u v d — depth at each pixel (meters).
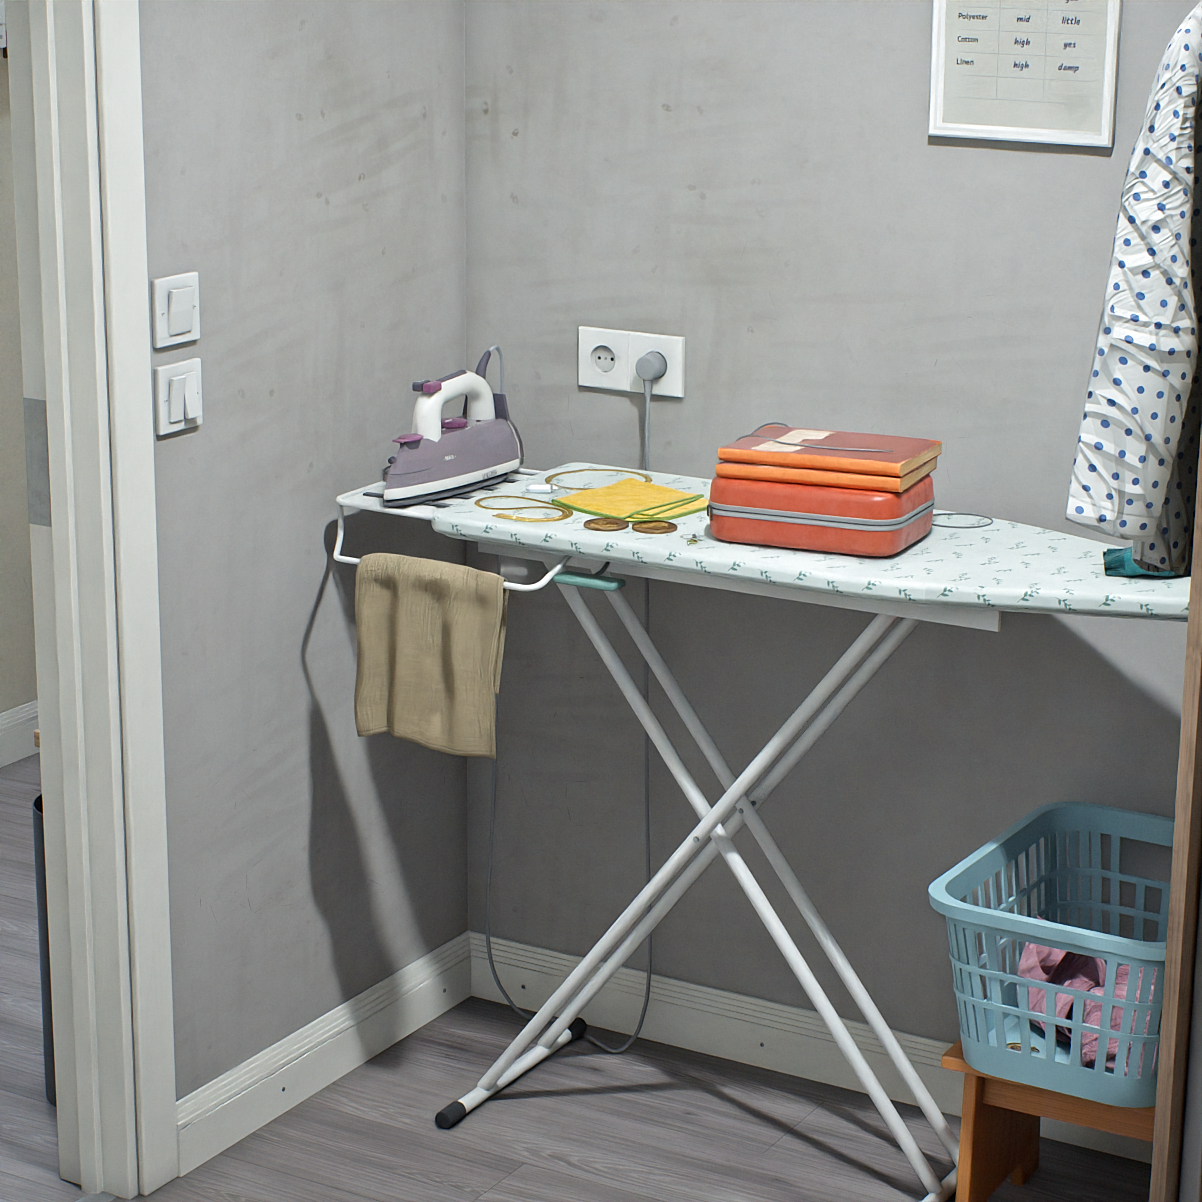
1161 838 3.657
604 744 4.121
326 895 3.974
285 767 3.842
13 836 5.008
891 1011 3.974
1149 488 2.885
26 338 3.427
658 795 4.093
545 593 4.114
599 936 4.204
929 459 3.509
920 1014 3.950
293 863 3.891
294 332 3.718
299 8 3.628
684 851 3.688
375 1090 4.003
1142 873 3.727
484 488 3.857
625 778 4.115
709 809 3.707
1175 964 3.051
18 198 3.383
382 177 3.844
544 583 3.551
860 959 3.980
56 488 3.443
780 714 3.956
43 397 3.435
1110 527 2.891
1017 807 3.799
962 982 3.411
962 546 3.502
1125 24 3.479
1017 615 3.735
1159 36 3.461
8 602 5.354
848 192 3.722
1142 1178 3.759
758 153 3.776
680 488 3.800
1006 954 3.595
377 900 4.092
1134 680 3.671
